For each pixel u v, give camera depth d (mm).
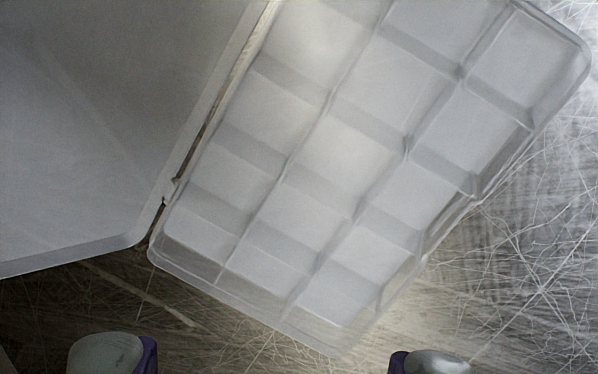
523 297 299
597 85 243
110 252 326
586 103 247
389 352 329
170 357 358
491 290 299
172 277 327
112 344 101
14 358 387
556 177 265
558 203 271
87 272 336
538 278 292
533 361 318
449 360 106
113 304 345
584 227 275
